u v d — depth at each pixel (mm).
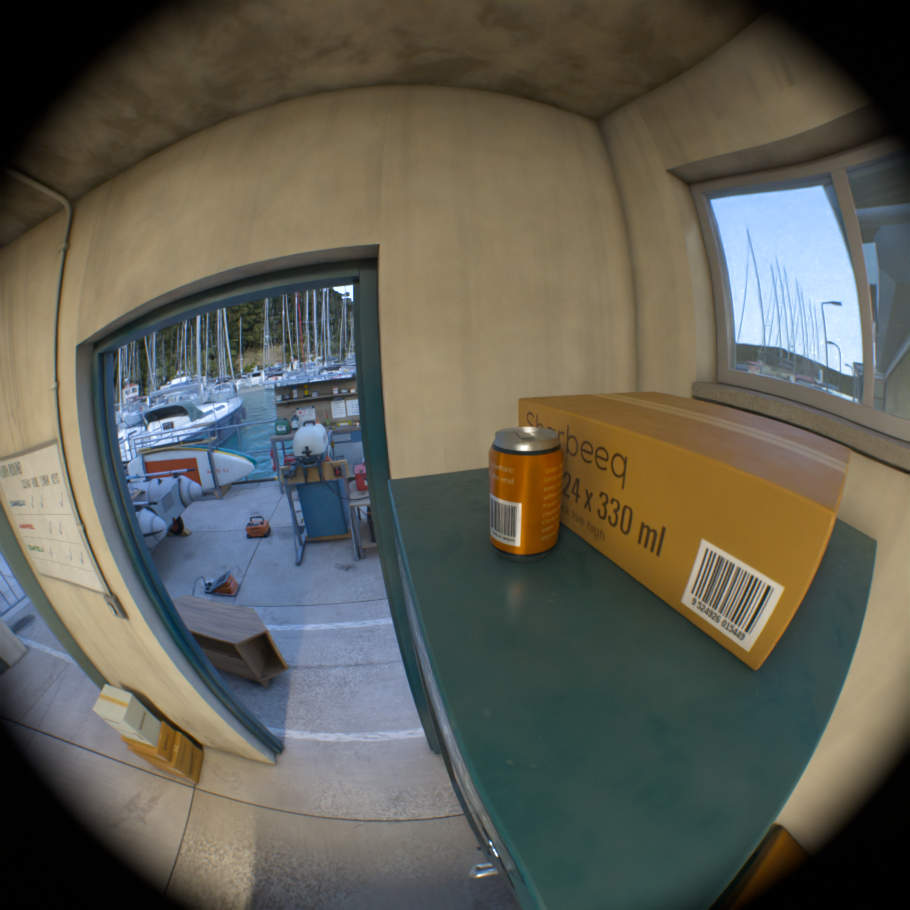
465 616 242
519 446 279
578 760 108
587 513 327
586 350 729
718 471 176
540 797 86
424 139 507
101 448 514
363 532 3371
